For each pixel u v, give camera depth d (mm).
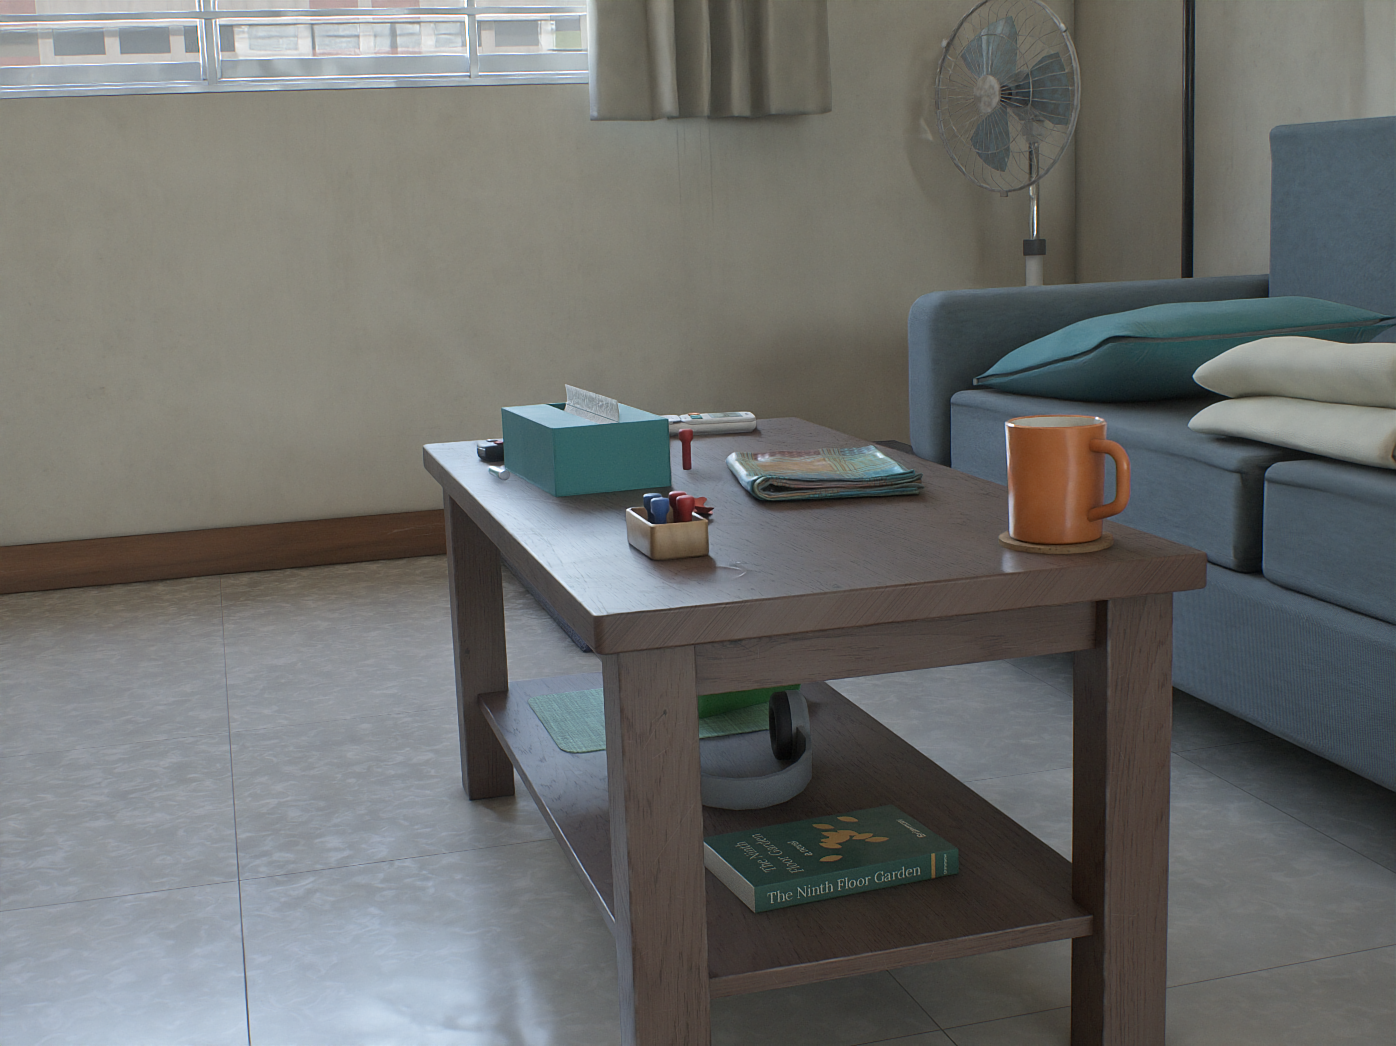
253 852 2029
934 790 1744
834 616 1273
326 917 1832
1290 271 2773
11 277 3436
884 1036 1525
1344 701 1784
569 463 1732
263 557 3656
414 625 3125
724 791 1707
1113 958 1416
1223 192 3457
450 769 2308
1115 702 1376
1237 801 2070
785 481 1647
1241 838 1952
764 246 3861
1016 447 1382
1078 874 1447
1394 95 2930
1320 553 1826
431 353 3695
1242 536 1966
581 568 1385
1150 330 2277
